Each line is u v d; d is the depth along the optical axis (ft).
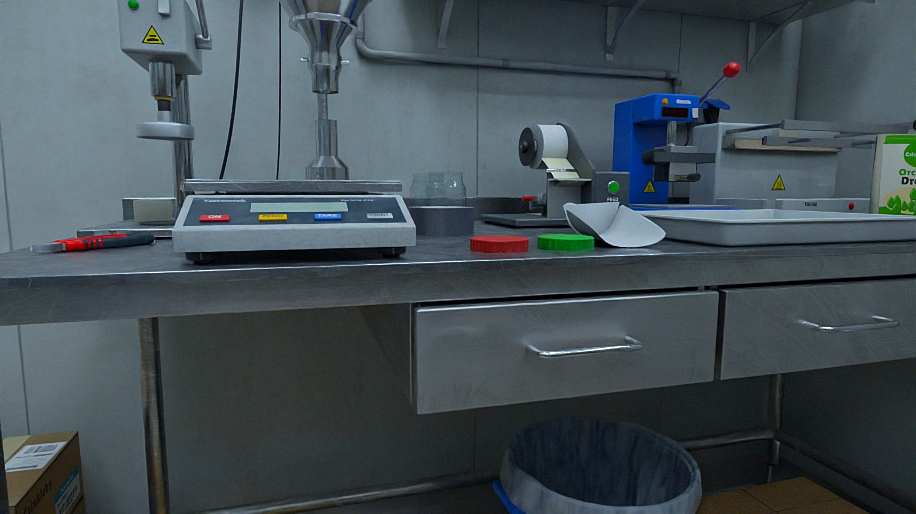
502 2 4.685
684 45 5.232
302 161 4.384
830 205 4.041
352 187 2.318
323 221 2.020
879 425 4.974
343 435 4.752
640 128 4.372
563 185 3.886
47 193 3.922
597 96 5.041
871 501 4.940
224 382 4.420
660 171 4.101
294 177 4.381
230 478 4.526
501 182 4.879
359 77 4.429
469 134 4.744
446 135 4.688
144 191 4.094
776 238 2.617
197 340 4.324
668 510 2.907
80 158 3.953
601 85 5.039
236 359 4.425
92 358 4.131
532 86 4.852
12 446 3.678
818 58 5.434
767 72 5.537
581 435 3.971
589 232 2.739
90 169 3.979
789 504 4.534
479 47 4.676
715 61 5.350
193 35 3.182
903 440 4.780
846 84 5.169
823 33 5.375
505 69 4.764
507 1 4.696
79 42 3.867
